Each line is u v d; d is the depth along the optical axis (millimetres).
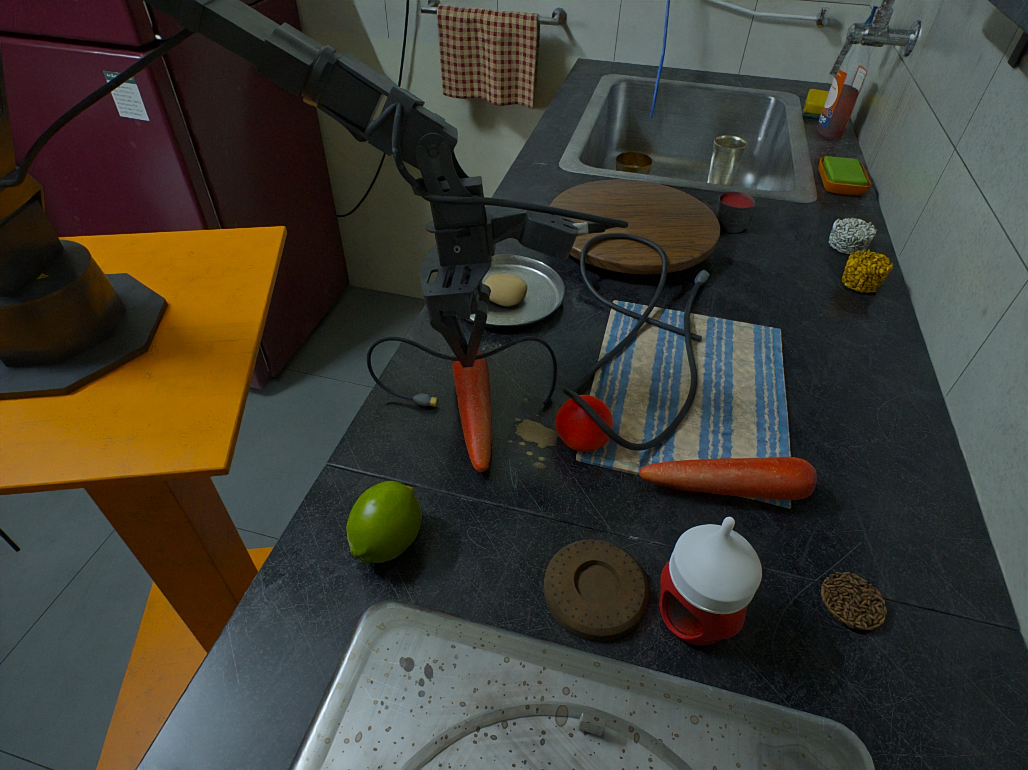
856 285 833
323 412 1817
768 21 1404
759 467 564
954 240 751
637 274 864
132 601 1389
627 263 821
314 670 471
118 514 837
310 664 474
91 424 594
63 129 1370
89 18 1176
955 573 538
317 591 517
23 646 1314
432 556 542
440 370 715
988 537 565
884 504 590
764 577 533
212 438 583
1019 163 645
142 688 1245
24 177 541
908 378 718
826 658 484
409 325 2116
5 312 596
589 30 1513
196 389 630
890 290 845
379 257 2155
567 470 613
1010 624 506
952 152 803
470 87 1607
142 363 657
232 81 1445
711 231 881
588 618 488
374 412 666
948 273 749
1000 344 614
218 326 704
